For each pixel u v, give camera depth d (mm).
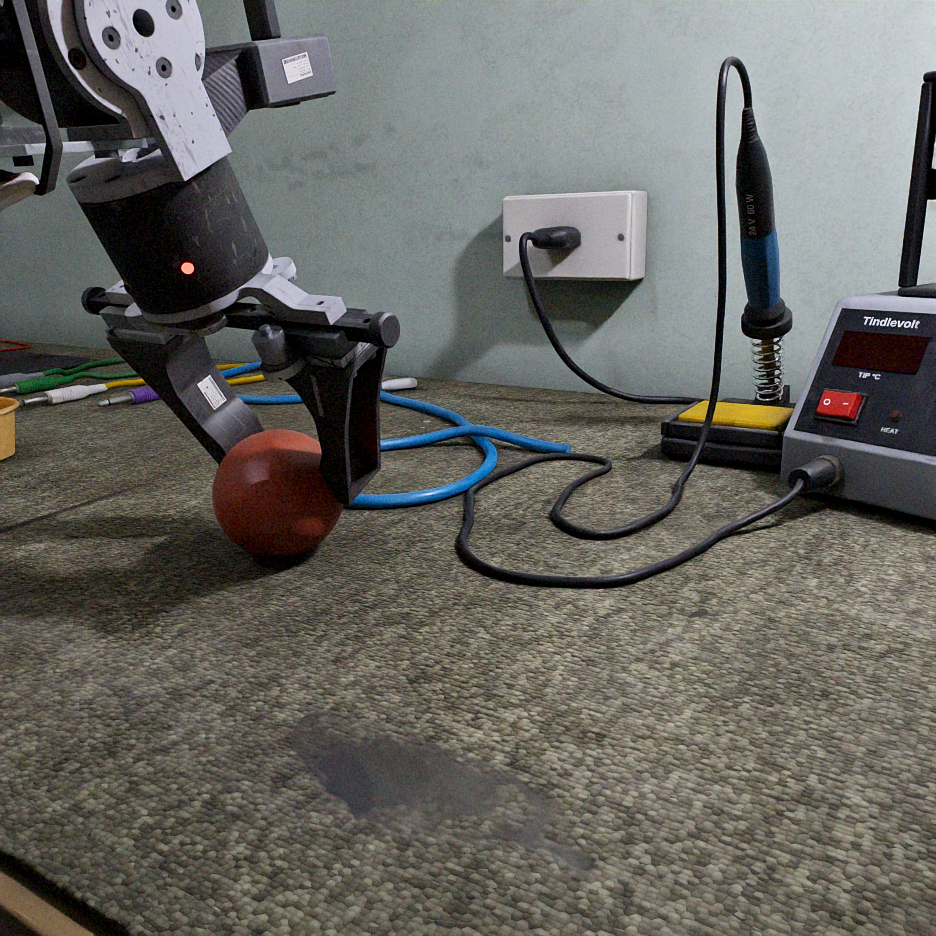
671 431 526
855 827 211
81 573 380
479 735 252
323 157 849
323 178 855
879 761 236
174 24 272
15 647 313
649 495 467
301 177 870
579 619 324
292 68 331
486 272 782
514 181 744
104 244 308
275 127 872
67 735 258
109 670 295
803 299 641
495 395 749
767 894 191
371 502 453
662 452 534
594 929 182
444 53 749
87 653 307
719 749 243
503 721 259
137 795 229
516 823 215
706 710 262
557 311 754
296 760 243
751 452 502
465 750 245
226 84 317
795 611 326
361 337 304
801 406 452
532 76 711
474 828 214
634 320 717
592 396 735
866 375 432
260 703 272
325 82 347
